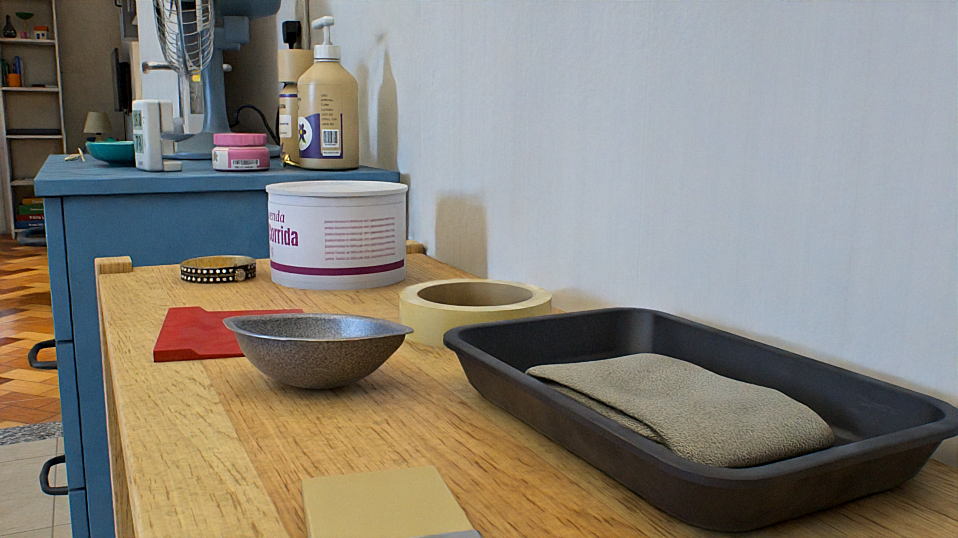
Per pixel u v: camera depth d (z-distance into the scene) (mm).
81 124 6508
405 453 340
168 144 986
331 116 1014
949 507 297
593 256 571
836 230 385
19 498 2007
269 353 395
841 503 294
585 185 574
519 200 661
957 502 301
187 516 285
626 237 535
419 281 698
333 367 394
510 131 667
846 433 347
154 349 463
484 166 714
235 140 987
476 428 369
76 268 894
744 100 432
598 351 461
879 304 367
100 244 900
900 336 358
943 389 342
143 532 274
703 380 376
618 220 541
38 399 2706
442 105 786
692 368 392
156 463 328
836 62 379
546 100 613
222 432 361
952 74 329
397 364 463
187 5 1309
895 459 291
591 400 355
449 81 768
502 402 379
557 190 608
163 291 648
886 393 337
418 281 698
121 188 892
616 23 528
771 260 423
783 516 275
